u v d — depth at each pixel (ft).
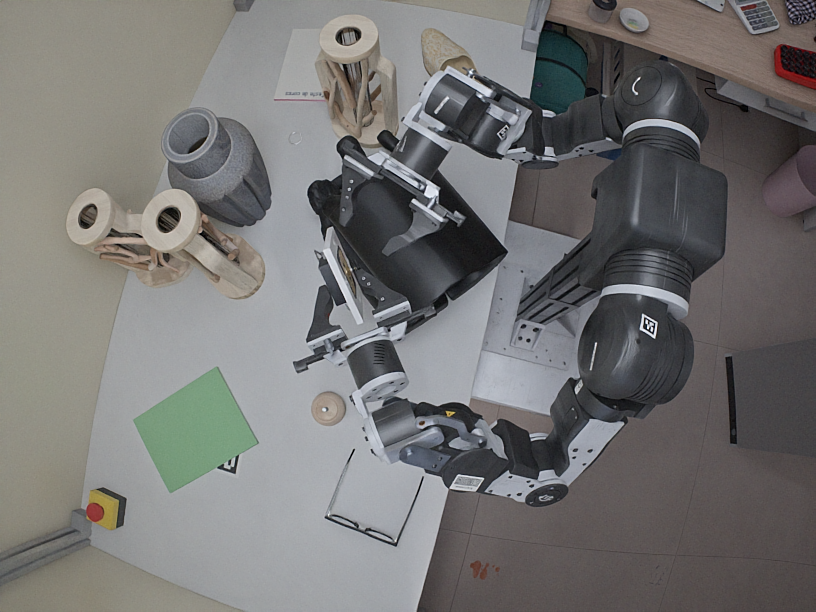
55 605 2.092
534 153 2.182
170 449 2.983
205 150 2.296
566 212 5.710
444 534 5.140
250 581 2.866
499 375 3.884
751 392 4.732
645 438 5.264
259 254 3.195
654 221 1.452
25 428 2.317
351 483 2.974
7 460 2.183
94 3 2.076
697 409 5.299
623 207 1.521
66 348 2.650
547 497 1.954
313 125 3.369
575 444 1.762
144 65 2.706
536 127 2.130
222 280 3.124
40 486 2.481
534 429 5.313
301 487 2.972
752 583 4.889
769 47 3.398
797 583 4.866
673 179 1.476
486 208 3.246
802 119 3.558
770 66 3.364
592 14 3.428
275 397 3.067
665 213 1.456
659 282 1.499
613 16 3.428
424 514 2.936
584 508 5.151
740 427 4.928
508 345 3.888
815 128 3.716
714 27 3.427
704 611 4.855
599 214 1.800
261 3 3.590
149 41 2.658
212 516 2.941
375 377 1.749
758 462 5.157
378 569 2.879
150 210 2.247
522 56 3.448
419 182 1.935
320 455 3.005
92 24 2.117
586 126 2.002
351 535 2.919
